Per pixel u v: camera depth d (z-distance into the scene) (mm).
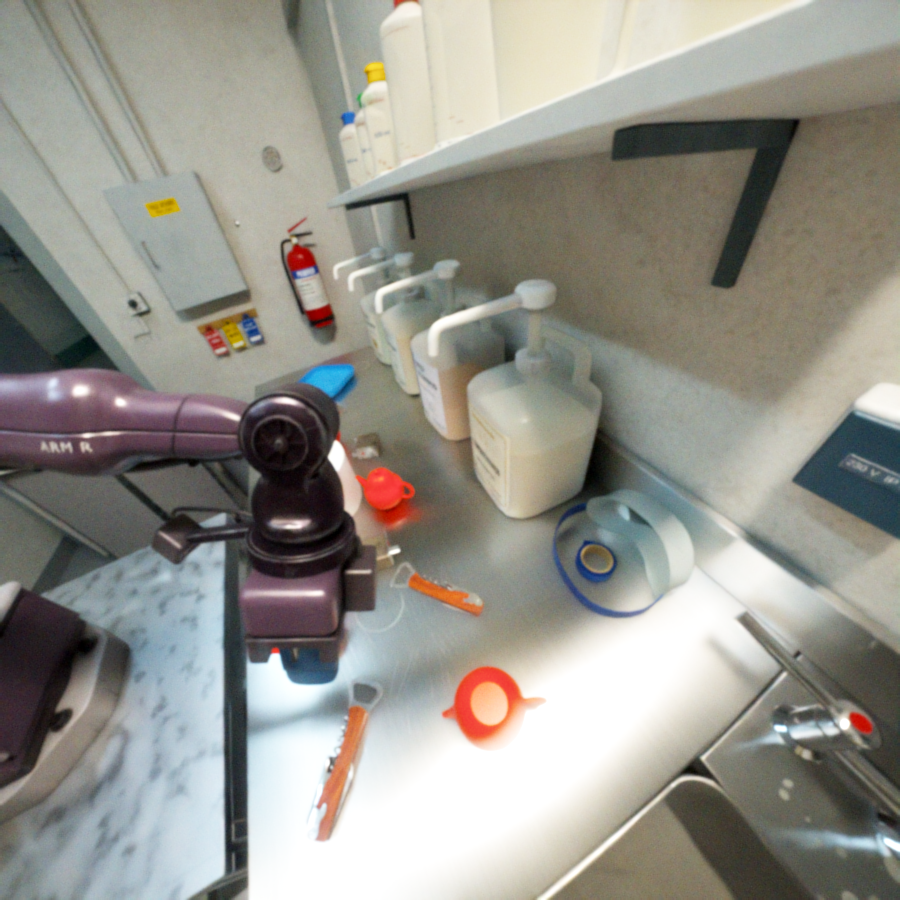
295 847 254
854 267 195
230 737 357
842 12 70
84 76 938
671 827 322
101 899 249
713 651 322
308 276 1487
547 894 217
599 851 230
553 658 348
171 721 361
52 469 141
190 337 1532
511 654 359
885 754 236
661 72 110
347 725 317
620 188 323
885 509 187
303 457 154
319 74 1056
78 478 1030
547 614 388
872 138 167
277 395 151
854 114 169
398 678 356
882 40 67
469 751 294
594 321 435
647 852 311
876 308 192
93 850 275
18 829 291
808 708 243
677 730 279
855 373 214
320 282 1547
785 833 217
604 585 402
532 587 418
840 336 214
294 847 254
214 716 362
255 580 162
